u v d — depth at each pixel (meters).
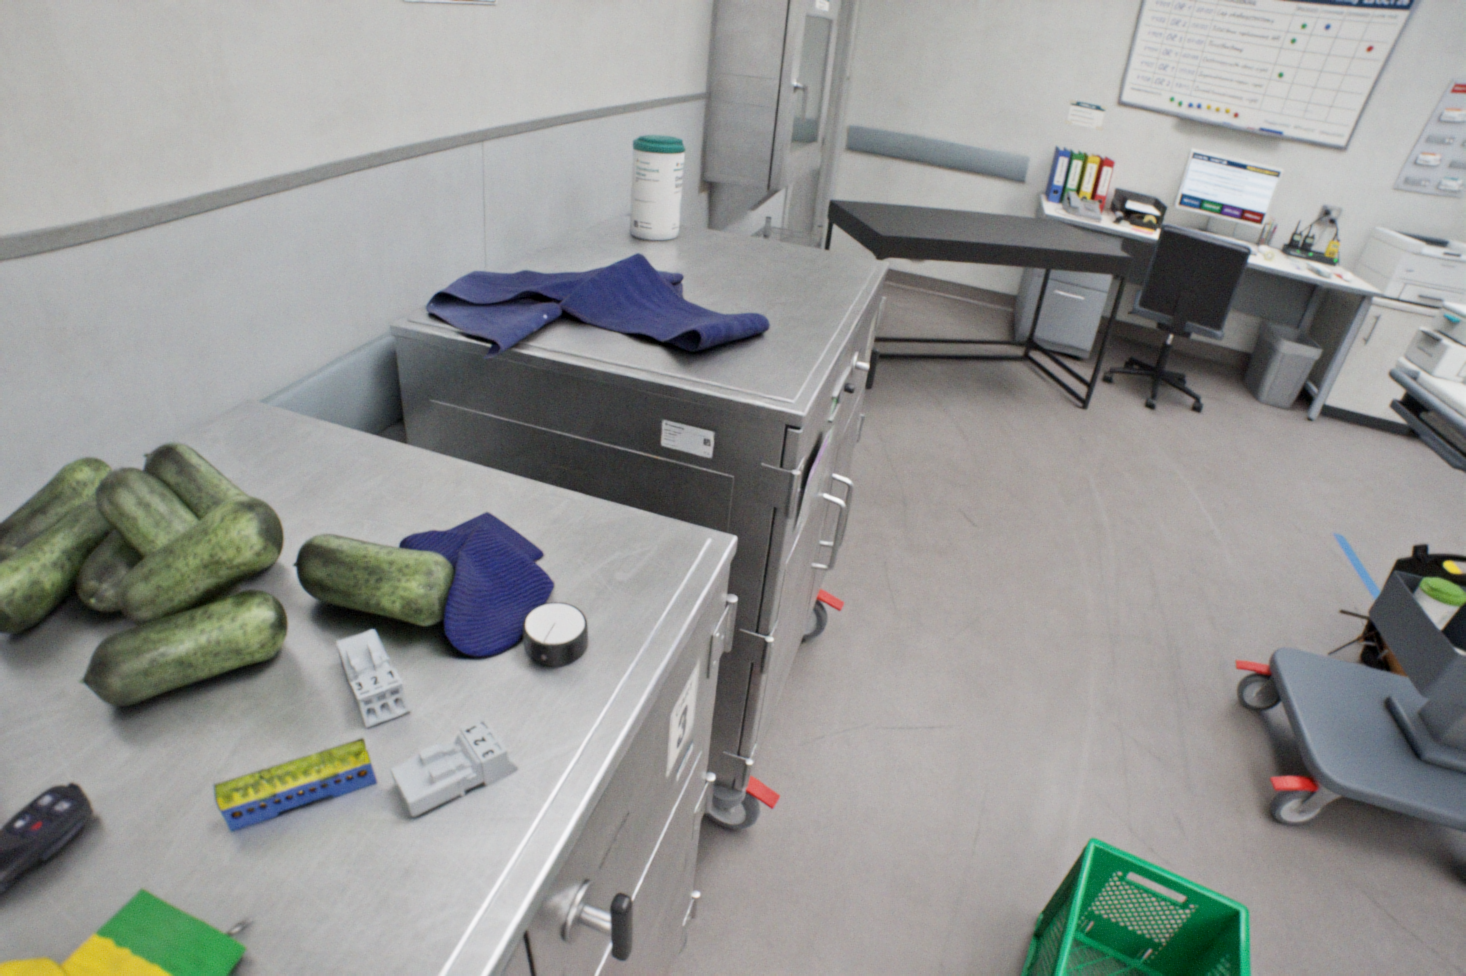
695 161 2.359
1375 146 3.656
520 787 0.478
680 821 0.824
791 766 1.717
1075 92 4.051
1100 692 1.980
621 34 1.687
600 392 1.066
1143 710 1.928
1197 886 1.199
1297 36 3.543
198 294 0.842
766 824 1.579
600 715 0.538
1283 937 1.388
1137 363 3.991
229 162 0.834
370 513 0.711
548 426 1.122
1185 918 1.230
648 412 1.056
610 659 0.586
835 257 1.614
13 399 0.665
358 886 0.404
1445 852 1.586
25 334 0.662
